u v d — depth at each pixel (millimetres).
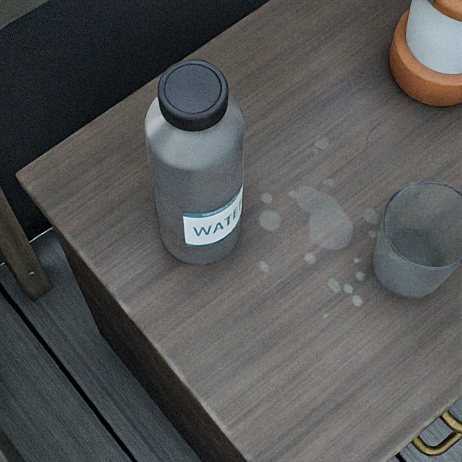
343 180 834
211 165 624
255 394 761
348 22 897
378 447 745
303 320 785
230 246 791
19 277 1269
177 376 770
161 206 715
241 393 761
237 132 626
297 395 761
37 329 1359
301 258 806
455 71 813
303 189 830
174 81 594
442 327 783
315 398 760
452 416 839
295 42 888
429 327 783
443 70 814
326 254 807
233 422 752
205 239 743
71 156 841
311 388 763
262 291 794
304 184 832
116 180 832
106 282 796
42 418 1310
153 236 812
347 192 830
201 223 711
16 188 1196
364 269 802
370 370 769
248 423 752
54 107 1111
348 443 746
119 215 820
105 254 806
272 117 857
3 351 1346
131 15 1058
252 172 836
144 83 1211
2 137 1081
